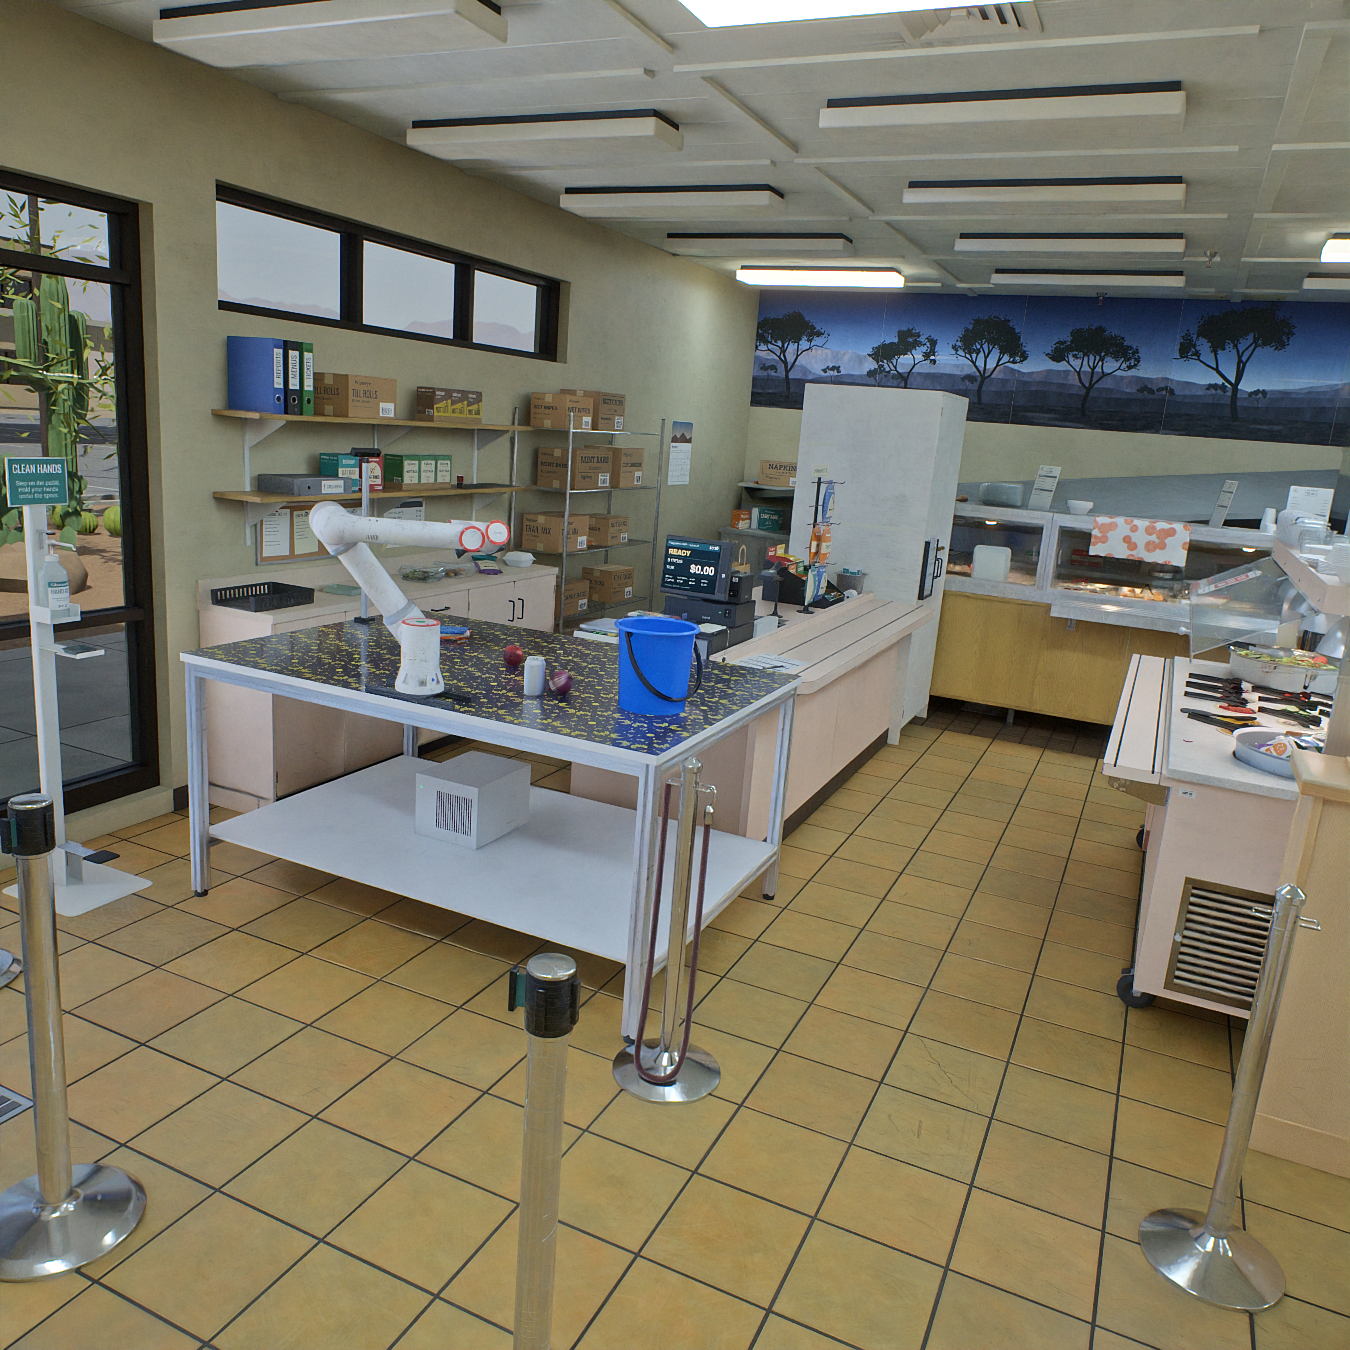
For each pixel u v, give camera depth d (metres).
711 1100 2.937
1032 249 6.182
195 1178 2.504
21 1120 2.650
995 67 3.531
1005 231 6.198
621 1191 2.565
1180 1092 3.141
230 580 4.692
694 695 3.631
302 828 3.960
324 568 5.204
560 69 3.894
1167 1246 2.480
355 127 4.939
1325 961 2.751
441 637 4.171
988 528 9.163
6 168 3.606
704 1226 2.473
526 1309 1.750
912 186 5.171
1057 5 2.999
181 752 4.625
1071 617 6.428
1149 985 3.376
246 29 3.438
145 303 4.182
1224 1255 2.434
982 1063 3.212
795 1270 2.364
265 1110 2.756
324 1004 3.255
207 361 4.416
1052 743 6.788
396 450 5.561
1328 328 7.890
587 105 4.320
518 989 1.664
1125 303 8.421
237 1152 2.597
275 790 4.585
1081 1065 3.241
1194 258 6.549
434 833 3.953
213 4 3.497
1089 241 6.050
